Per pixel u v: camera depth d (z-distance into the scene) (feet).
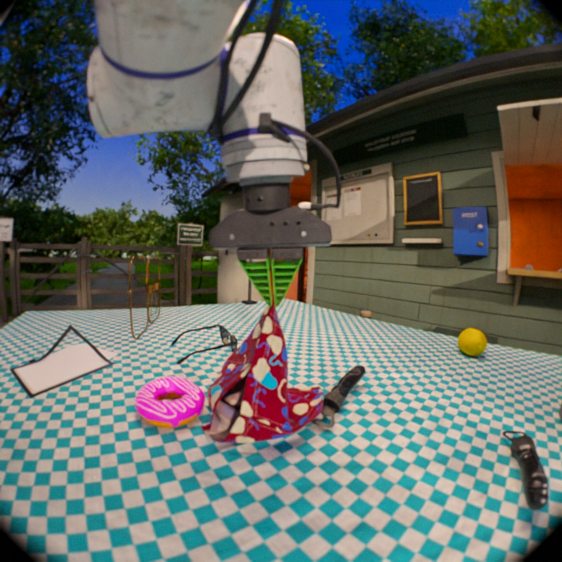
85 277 8.960
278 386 0.872
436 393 1.072
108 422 0.728
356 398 1.125
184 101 0.522
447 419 0.822
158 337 1.885
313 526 0.408
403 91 3.376
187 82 0.438
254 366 0.891
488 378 1.107
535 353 1.278
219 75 0.521
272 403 0.811
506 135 2.209
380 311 5.836
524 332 2.915
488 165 3.427
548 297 2.553
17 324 1.424
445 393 1.053
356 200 6.357
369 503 0.469
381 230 5.740
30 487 0.263
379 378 1.338
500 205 3.323
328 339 2.141
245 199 0.842
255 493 0.533
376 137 5.621
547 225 7.341
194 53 0.339
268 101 0.625
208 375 1.333
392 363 1.554
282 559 0.301
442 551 0.230
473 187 3.806
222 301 12.171
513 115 1.718
